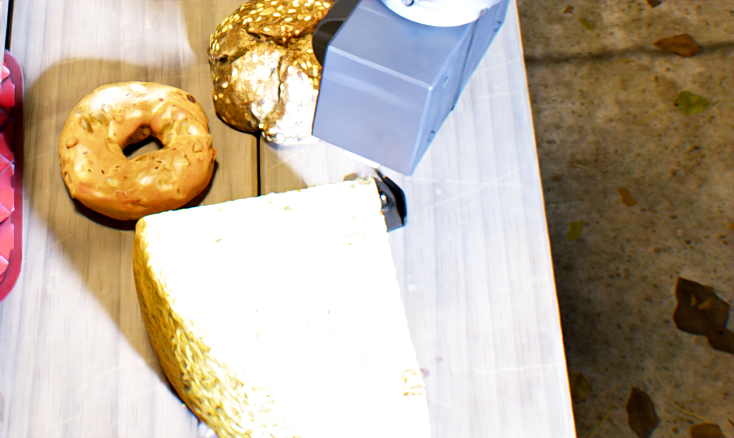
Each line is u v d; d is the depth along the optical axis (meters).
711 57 1.818
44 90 0.976
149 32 0.988
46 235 0.916
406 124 0.746
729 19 1.843
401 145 0.755
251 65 0.923
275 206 0.787
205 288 0.766
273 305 0.756
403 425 0.728
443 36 0.753
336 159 0.914
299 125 0.913
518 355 0.828
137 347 0.866
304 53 0.913
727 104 1.780
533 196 0.880
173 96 0.928
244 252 0.775
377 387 0.724
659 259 1.686
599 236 1.713
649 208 1.722
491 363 0.828
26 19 1.010
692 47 1.829
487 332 0.838
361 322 0.744
